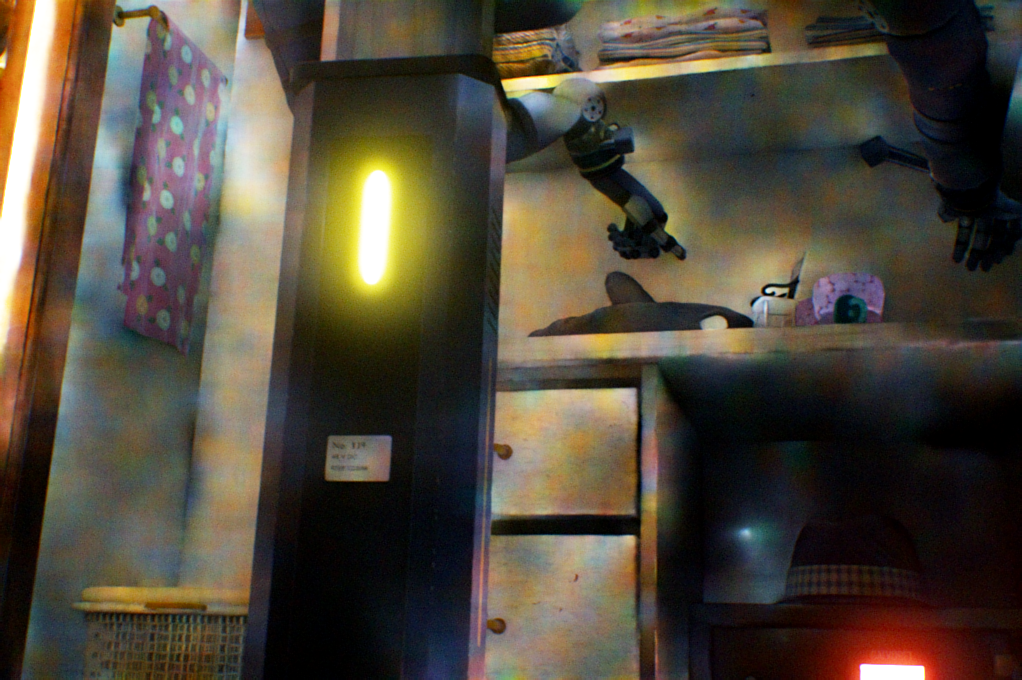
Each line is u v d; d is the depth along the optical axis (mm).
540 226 1993
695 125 1845
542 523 1522
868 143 1382
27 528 1606
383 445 877
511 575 1380
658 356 1402
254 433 2027
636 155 1950
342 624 846
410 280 909
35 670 1635
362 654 838
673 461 1520
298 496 879
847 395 1529
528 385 1545
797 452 1784
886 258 1828
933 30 1064
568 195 1995
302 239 935
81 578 1741
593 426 1403
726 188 1926
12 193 1714
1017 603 1642
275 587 863
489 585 1384
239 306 2102
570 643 1342
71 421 1733
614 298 1636
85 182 1757
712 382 1496
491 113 964
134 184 1827
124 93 1895
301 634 848
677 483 1547
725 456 1810
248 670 866
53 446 1666
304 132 969
